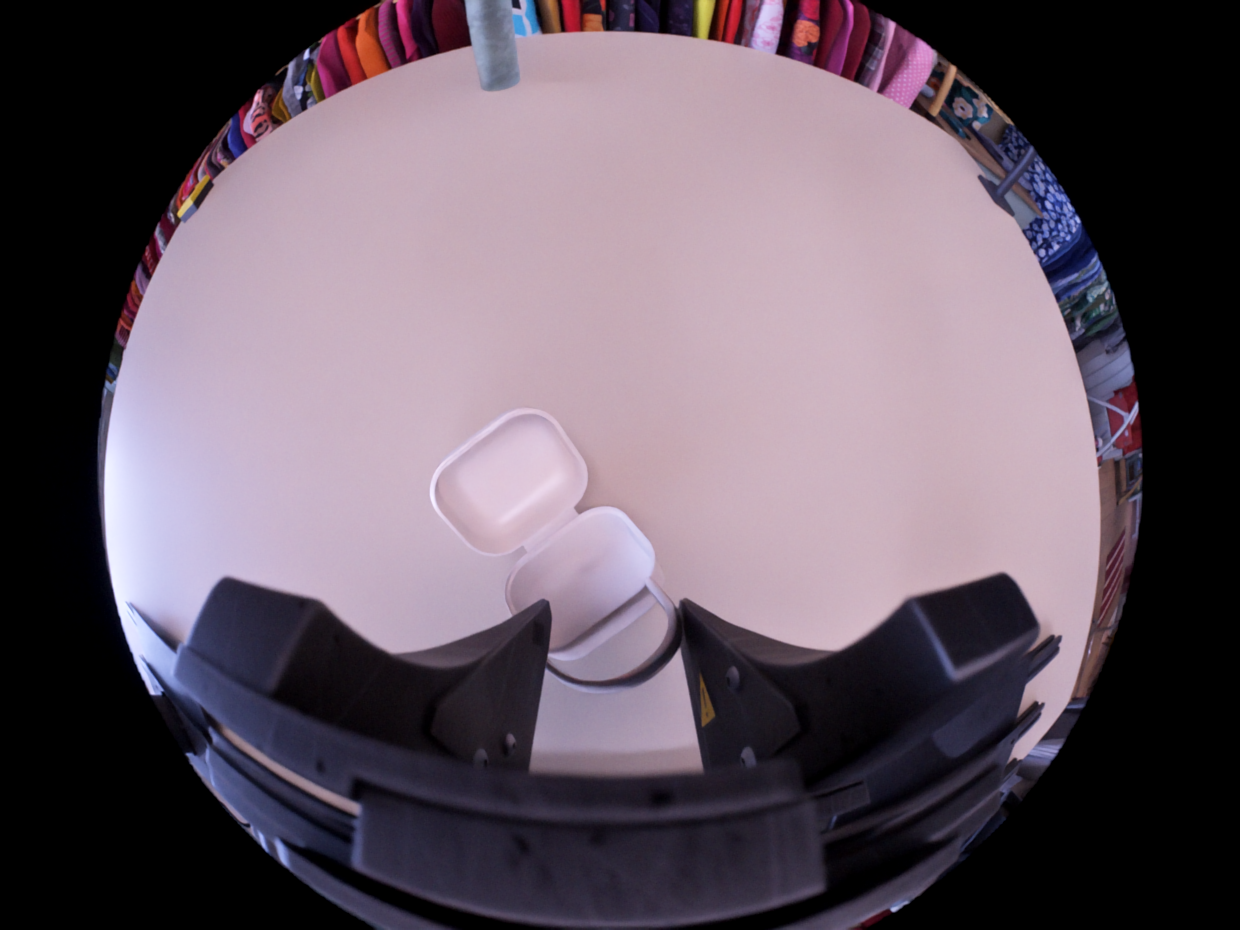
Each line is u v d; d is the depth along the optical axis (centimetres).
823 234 22.7
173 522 16.9
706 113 25.0
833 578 18.6
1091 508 20.5
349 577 17.6
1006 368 22.0
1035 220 51.9
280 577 17.2
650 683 17.4
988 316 22.9
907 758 14.2
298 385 19.3
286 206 22.4
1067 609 18.4
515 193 22.2
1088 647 93.4
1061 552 19.4
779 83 27.8
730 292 21.2
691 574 18.4
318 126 25.5
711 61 28.0
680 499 19.0
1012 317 23.3
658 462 19.3
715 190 22.9
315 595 17.2
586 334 20.3
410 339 20.0
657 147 23.6
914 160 26.9
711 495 19.1
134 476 16.9
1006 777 13.2
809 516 19.1
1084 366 121.8
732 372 20.3
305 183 22.9
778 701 5.3
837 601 18.4
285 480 18.2
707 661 9.5
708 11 26.7
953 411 20.8
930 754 14.1
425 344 20.0
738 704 7.1
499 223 21.6
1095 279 41.5
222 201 23.7
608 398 19.8
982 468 20.2
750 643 7.9
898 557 18.9
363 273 20.8
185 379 19.0
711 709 8.9
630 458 19.3
